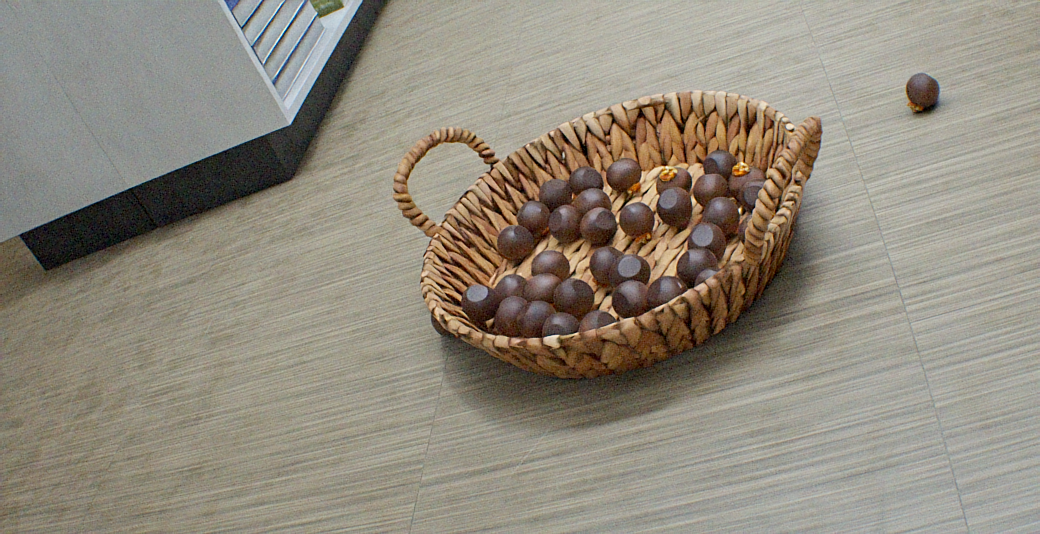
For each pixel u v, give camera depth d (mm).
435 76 1731
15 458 1287
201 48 1500
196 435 1150
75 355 1459
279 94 1614
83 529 1090
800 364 857
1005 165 945
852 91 1164
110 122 1592
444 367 1062
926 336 819
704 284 861
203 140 1599
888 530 689
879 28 1256
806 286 932
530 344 894
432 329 1127
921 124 1056
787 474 769
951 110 1053
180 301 1449
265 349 1240
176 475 1102
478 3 1954
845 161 1060
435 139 1151
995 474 684
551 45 1633
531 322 982
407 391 1055
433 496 913
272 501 998
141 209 1696
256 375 1200
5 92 1572
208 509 1029
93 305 1577
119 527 1065
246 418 1136
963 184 950
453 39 1845
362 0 2107
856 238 955
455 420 986
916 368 796
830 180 1045
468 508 883
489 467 914
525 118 1455
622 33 1559
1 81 1559
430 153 1491
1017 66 1066
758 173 1040
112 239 1741
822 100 1175
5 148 1640
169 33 1488
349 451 1013
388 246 1319
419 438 986
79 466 1202
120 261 1675
